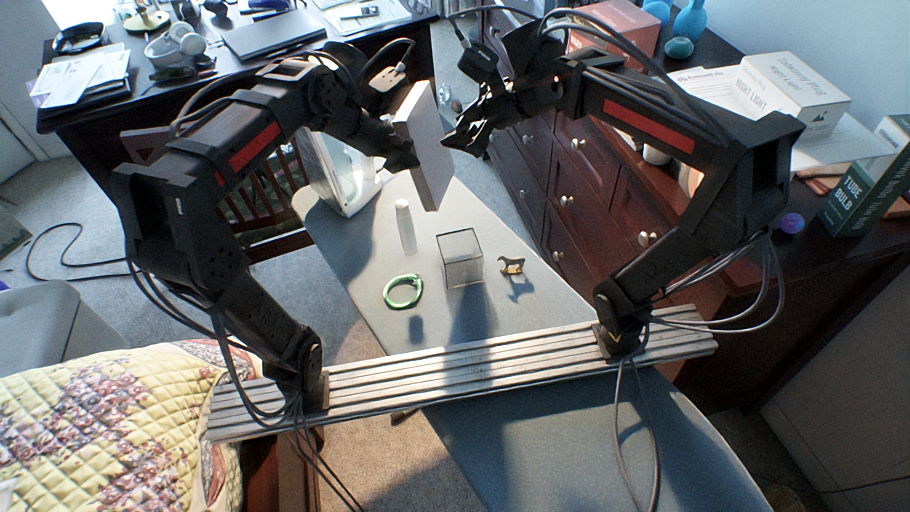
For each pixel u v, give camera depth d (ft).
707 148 1.538
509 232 3.396
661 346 2.645
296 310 6.205
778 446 4.795
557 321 2.898
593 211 4.335
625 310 2.302
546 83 1.983
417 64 6.369
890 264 3.105
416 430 5.103
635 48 1.380
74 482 2.341
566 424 2.492
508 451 2.419
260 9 6.081
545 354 2.647
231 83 5.439
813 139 2.326
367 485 4.772
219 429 2.476
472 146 2.258
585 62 1.794
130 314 6.311
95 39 5.986
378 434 5.097
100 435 2.508
